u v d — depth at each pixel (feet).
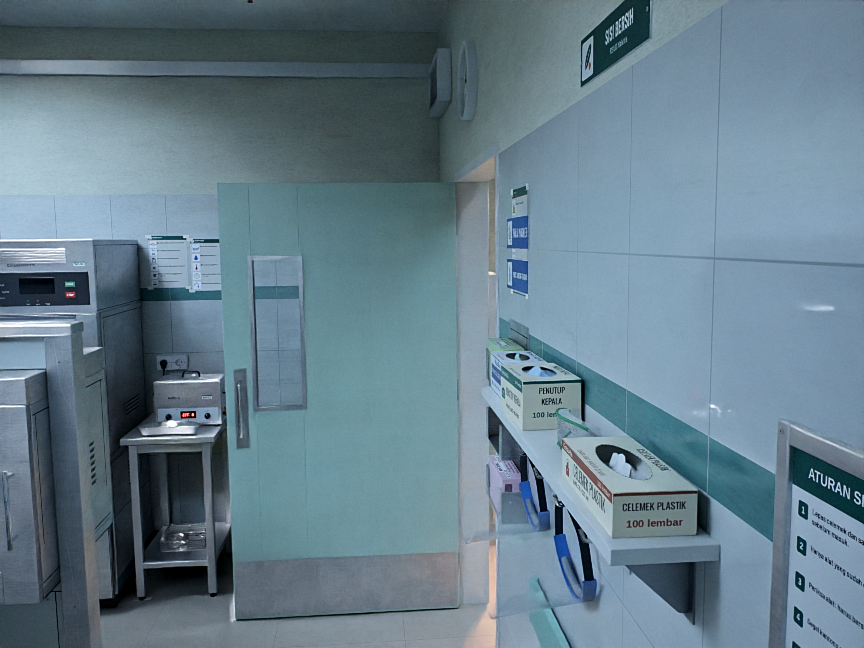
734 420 2.864
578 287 4.947
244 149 13.702
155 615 12.008
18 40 13.158
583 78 4.700
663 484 3.134
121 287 12.677
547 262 5.783
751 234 2.709
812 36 2.317
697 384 3.181
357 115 13.817
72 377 6.379
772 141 2.557
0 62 13.049
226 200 11.089
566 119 5.156
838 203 2.206
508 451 6.592
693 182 3.179
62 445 6.433
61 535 6.516
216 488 14.331
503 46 7.409
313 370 11.478
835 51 2.205
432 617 11.851
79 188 13.517
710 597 3.098
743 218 2.764
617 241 4.159
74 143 13.427
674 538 3.058
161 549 12.953
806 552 2.375
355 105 13.794
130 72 13.259
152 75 13.355
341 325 11.442
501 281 7.785
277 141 13.739
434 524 11.917
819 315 2.310
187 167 13.646
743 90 2.745
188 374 13.320
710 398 3.062
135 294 13.434
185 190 13.687
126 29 13.298
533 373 5.115
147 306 13.849
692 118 3.176
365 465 11.712
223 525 14.072
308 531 11.745
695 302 3.184
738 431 2.834
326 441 11.615
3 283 11.340
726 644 2.965
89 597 6.632
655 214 3.604
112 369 12.150
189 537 13.515
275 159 13.770
